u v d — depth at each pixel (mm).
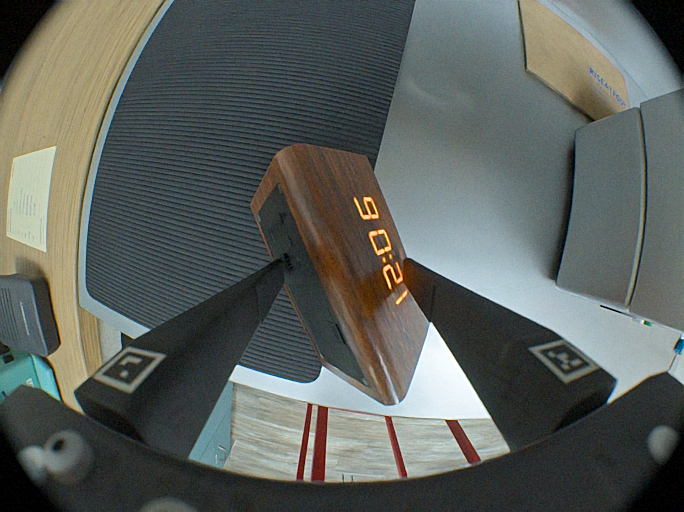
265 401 1137
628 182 99
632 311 87
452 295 78
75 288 175
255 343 177
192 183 162
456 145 167
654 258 75
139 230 165
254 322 88
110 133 153
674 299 55
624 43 110
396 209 172
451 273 178
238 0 141
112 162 156
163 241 166
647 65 104
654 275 74
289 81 155
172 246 167
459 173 170
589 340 193
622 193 105
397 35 151
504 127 166
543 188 172
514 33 152
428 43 156
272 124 159
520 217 174
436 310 89
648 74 116
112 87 151
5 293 118
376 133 162
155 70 147
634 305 86
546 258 179
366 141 162
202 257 168
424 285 101
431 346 184
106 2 123
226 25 145
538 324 50
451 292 79
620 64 148
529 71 156
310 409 937
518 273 180
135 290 170
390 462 1212
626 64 138
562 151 168
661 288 67
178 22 141
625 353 201
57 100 142
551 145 167
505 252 177
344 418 1157
